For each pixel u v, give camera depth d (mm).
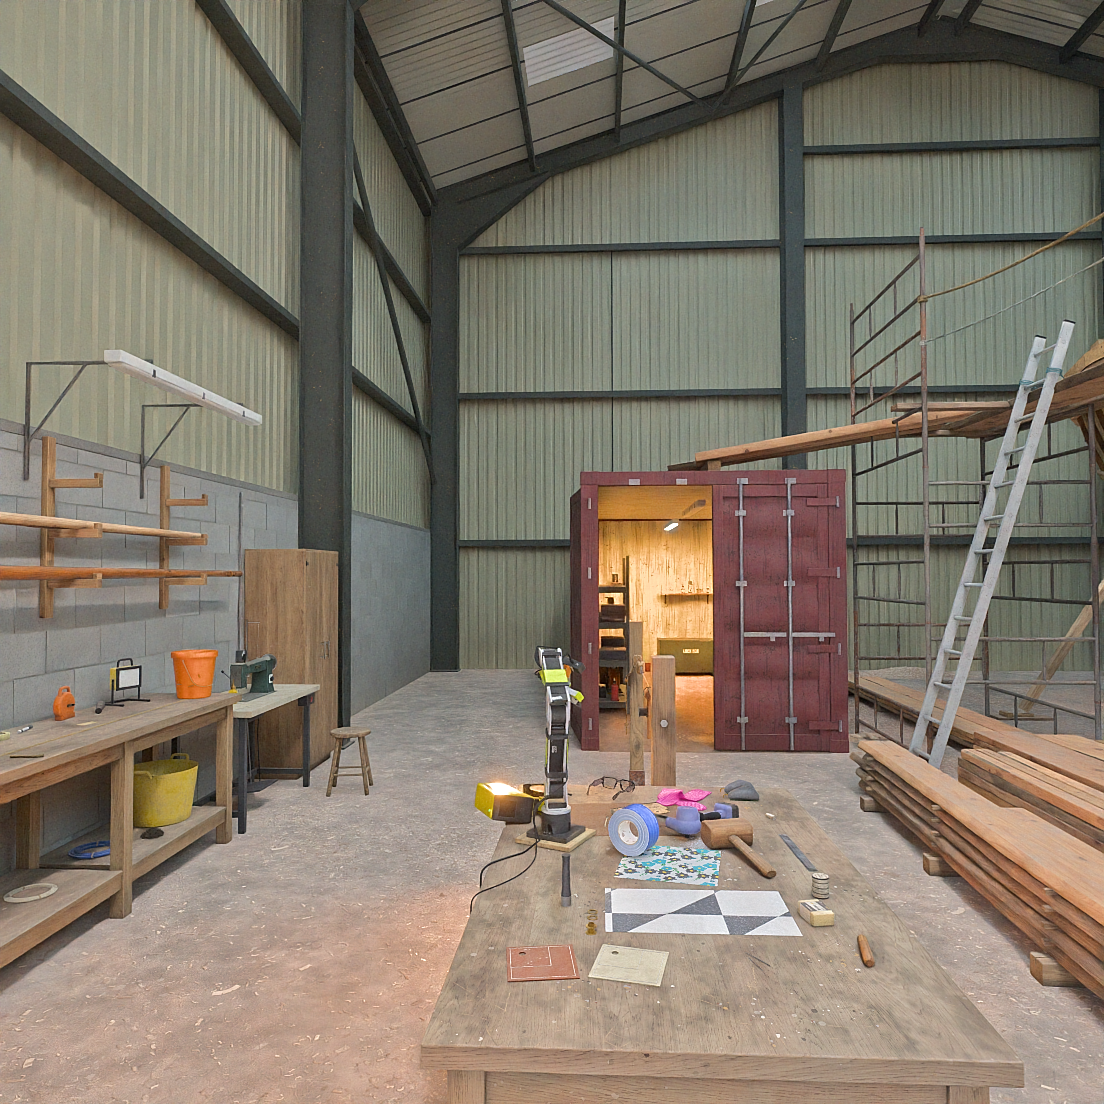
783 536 7333
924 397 6367
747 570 7316
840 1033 1444
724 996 1571
